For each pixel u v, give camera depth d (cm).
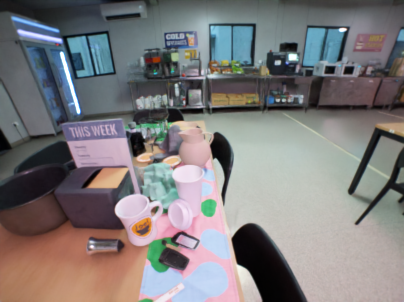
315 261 107.3
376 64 418.1
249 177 198.4
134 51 411.1
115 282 37.7
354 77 408.1
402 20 395.5
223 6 374.2
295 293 30.2
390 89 421.1
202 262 42.2
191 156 74.5
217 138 106.7
